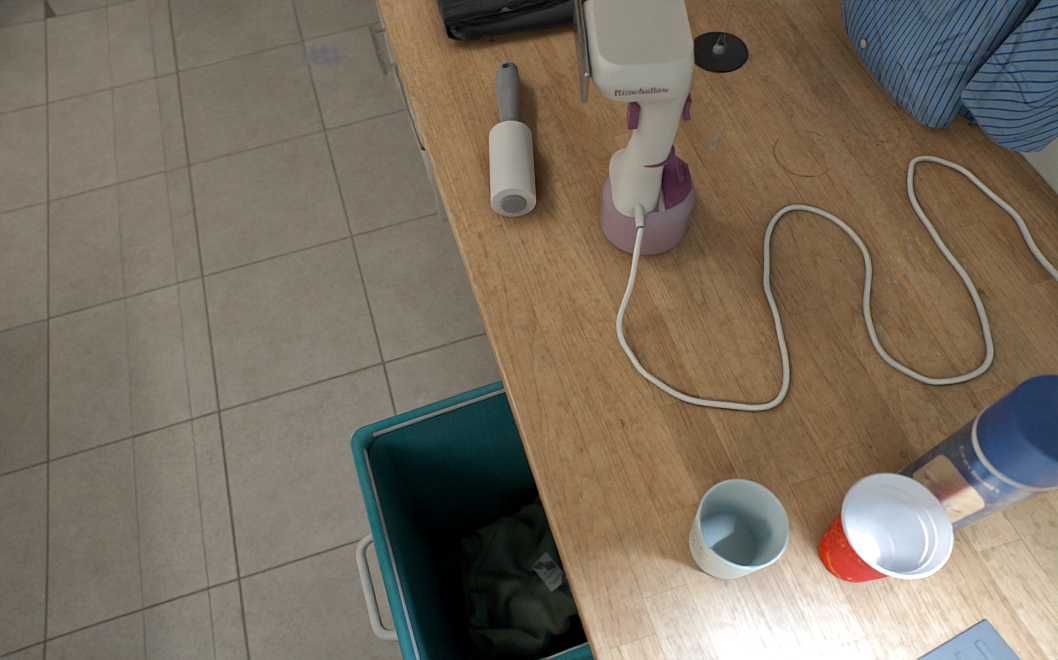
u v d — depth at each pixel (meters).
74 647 1.525
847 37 0.963
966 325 0.758
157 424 1.755
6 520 1.661
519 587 1.224
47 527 1.650
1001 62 0.730
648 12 0.610
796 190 0.850
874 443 0.704
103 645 1.524
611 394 0.741
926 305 0.771
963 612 0.630
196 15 2.454
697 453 0.707
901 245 0.807
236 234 2.013
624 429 0.722
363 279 1.923
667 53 0.587
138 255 1.995
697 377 0.745
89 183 2.126
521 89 0.949
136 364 1.835
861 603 0.637
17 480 1.705
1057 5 0.668
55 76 2.345
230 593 1.560
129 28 2.439
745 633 0.630
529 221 0.849
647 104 0.648
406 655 0.829
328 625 1.520
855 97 0.913
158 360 1.837
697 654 0.624
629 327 0.776
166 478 1.689
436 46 0.995
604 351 0.764
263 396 1.776
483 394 0.978
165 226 2.038
